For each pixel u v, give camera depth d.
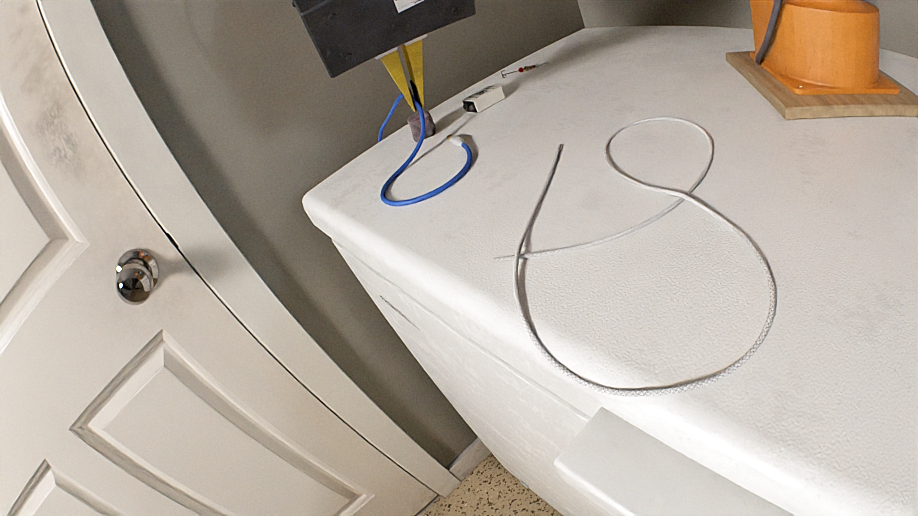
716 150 0.253
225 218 0.477
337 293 0.629
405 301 0.379
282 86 0.472
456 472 0.972
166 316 0.451
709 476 0.128
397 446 0.798
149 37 0.329
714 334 0.156
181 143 0.407
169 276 0.442
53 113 0.271
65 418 0.351
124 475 0.430
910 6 0.260
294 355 0.589
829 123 0.230
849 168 0.189
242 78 0.432
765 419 0.119
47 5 0.201
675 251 0.199
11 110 0.222
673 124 0.299
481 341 0.246
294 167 0.522
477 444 0.988
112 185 0.358
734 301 0.163
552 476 0.474
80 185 0.326
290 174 0.522
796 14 0.224
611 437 0.158
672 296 0.179
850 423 0.100
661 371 0.154
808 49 0.234
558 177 0.292
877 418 0.094
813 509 0.092
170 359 0.475
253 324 0.530
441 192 0.336
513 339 0.206
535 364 0.199
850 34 0.197
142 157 0.365
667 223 0.217
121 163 0.348
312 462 0.701
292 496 0.676
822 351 0.126
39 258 0.305
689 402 0.139
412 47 0.337
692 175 0.241
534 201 0.279
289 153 0.511
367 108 0.564
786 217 0.185
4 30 0.168
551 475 0.473
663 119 0.308
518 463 0.646
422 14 0.288
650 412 0.148
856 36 0.195
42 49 0.228
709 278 0.178
